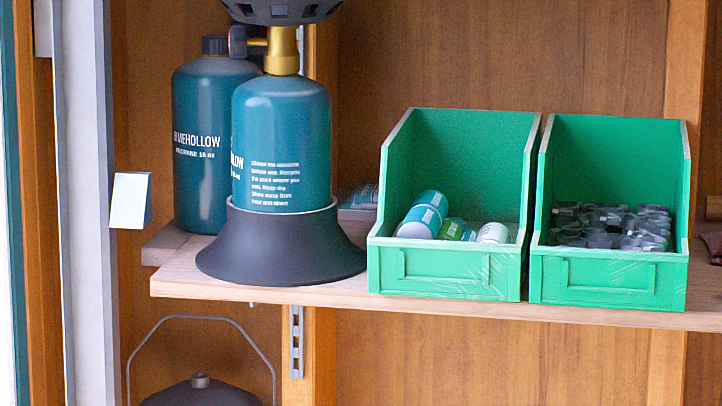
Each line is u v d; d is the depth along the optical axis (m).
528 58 1.838
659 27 1.806
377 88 1.876
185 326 1.989
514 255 1.463
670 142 1.688
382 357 1.957
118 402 1.671
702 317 1.478
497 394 1.944
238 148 1.559
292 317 1.801
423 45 1.854
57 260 1.801
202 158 1.679
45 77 1.750
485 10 1.833
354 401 1.977
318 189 1.565
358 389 1.972
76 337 1.670
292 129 1.535
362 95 1.880
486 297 1.488
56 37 1.576
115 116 1.881
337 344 1.962
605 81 1.830
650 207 1.697
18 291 1.606
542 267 1.466
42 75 1.638
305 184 1.553
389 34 1.858
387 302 1.524
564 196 1.721
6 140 1.558
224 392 1.888
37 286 1.655
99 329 1.664
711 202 1.751
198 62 1.685
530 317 1.505
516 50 1.838
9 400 1.609
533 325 1.915
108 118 1.592
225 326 1.980
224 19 1.885
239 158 1.560
